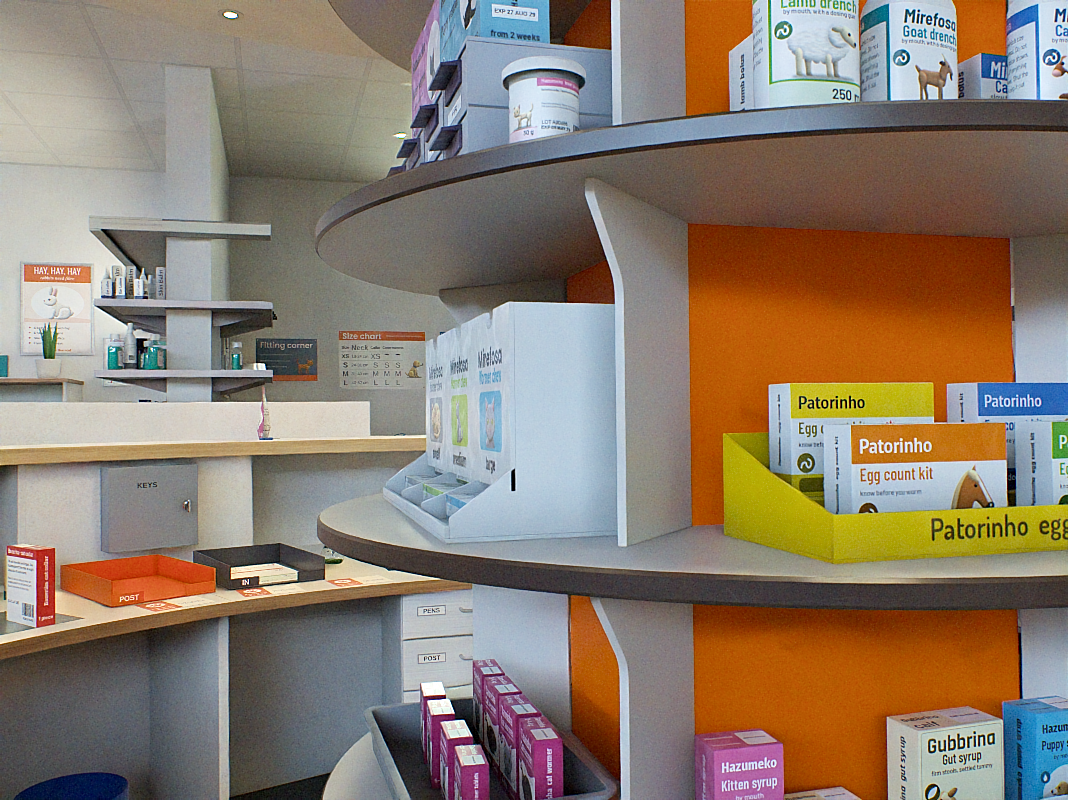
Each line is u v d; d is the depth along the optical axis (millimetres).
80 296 6296
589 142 633
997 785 840
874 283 910
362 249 976
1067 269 926
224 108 5158
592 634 1112
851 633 895
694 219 842
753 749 768
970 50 945
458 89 796
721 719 858
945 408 929
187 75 4529
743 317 872
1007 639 943
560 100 681
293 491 3152
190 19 2956
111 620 2018
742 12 878
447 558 698
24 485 2409
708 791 770
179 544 2612
